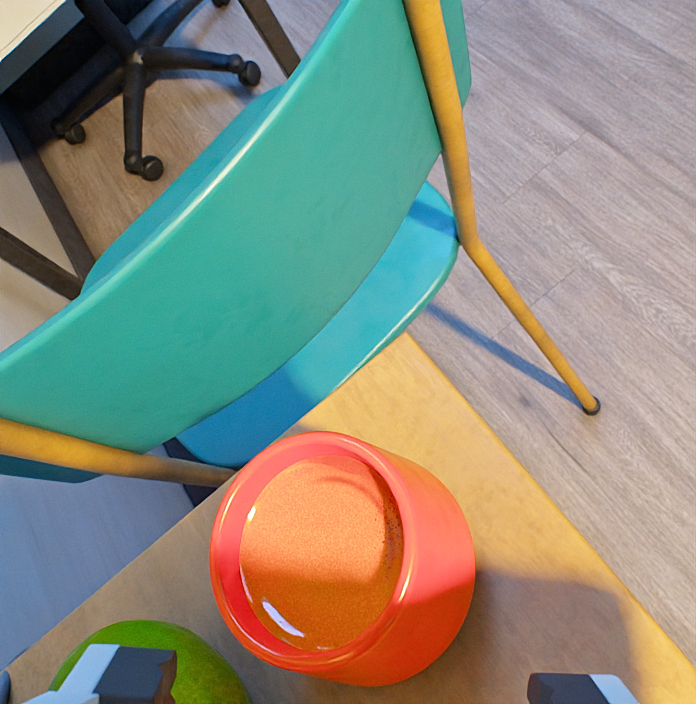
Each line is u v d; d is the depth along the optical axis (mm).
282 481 193
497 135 1240
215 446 679
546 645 197
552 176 1165
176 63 1519
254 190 320
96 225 1589
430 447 232
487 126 1256
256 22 942
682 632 855
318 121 329
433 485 193
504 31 1323
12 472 419
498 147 1230
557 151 1179
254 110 853
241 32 1641
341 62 323
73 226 1583
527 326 789
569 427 1001
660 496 920
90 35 1815
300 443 183
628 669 187
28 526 689
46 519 723
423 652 180
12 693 262
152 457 492
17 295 1061
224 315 373
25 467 420
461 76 452
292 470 192
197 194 302
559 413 1014
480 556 213
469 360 1101
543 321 1076
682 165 1081
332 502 187
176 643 200
